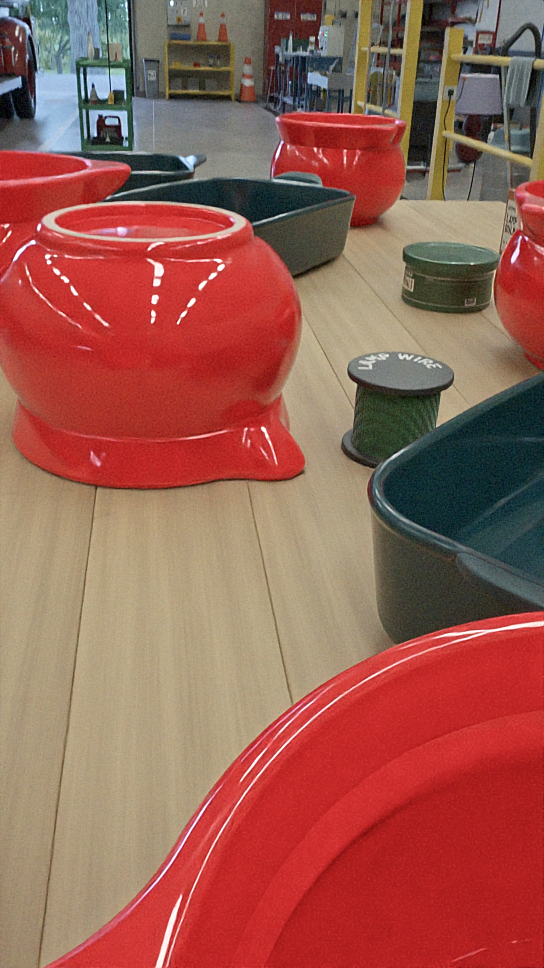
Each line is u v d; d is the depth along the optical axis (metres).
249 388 0.438
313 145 1.017
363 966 0.182
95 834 0.254
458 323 0.725
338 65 10.484
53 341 0.409
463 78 7.131
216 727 0.295
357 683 0.135
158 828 0.256
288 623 0.348
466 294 0.744
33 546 0.393
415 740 0.146
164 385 0.412
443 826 0.176
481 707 0.151
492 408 0.381
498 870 0.190
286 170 1.043
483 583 0.245
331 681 0.136
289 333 0.451
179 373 0.411
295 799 0.125
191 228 0.475
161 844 0.251
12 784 0.269
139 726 0.294
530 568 0.377
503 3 10.928
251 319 0.424
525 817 0.181
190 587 0.368
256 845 0.117
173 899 0.100
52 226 0.434
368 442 0.478
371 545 0.403
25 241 0.454
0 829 0.254
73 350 0.406
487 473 0.391
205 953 0.102
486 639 0.147
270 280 0.441
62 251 0.419
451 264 0.727
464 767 0.151
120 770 0.276
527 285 0.580
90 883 0.239
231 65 15.092
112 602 0.357
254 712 0.302
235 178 0.964
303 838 0.129
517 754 0.155
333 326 0.706
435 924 0.189
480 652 0.147
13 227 0.573
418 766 0.146
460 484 0.373
